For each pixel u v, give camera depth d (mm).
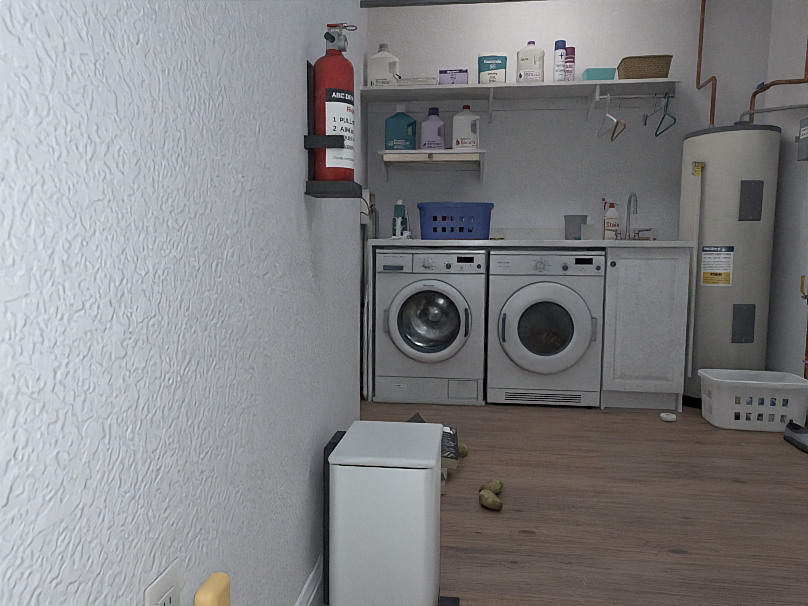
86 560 553
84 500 547
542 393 3307
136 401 626
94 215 552
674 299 3201
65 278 515
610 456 2535
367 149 3908
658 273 3193
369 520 1244
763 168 3199
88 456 551
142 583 647
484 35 3772
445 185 3875
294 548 1200
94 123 551
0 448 450
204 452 786
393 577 1248
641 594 1521
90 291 548
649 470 2379
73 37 523
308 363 1273
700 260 3327
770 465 2462
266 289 1007
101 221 563
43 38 488
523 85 3474
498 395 3335
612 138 3667
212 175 794
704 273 3312
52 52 498
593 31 3701
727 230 3237
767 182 3217
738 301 3252
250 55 922
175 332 703
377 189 3925
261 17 967
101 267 563
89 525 555
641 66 3429
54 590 513
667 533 1850
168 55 680
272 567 1069
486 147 3827
